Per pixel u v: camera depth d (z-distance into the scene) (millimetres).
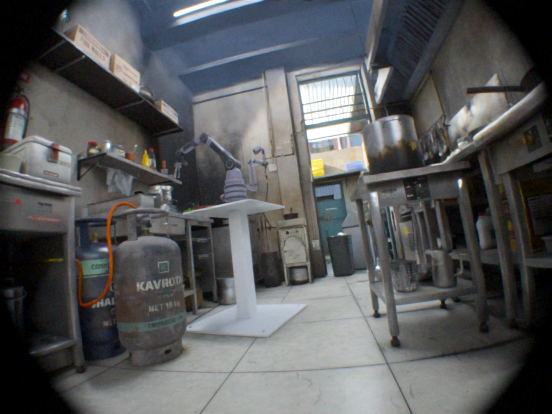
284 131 3438
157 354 1090
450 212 1911
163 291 1139
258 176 3546
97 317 1149
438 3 1813
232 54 3713
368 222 1146
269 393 779
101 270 1204
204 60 3750
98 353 1139
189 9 2562
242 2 2483
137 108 2241
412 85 2893
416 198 1054
